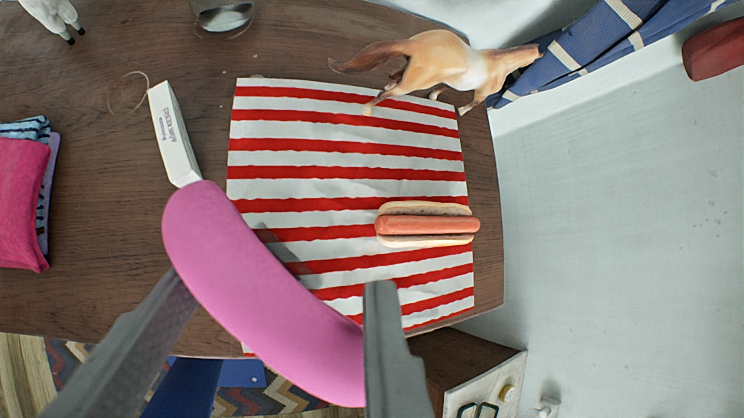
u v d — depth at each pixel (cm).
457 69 20.0
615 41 21.3
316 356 7.0
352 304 25.6
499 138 96.4
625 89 44.9
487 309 33.3
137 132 18.3
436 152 32.7
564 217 69.7
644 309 39.1
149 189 18.6
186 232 7.0
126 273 16.3
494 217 35.8
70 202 13.7
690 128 28.4
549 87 44.1
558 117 70.1
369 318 7.1
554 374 62.5
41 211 10.9
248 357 20.5
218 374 59.5
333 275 25.3
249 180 23.2
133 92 18.0
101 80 15.8
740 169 18.0
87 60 14.5
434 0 33.4
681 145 31.4
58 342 44.5
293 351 6.8
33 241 9.5
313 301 7.9
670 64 29.5
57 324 10.7
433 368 77.9
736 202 19.0
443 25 39.6
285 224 24.0
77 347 49.5
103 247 15.4
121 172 17.2
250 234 8.0
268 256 7.9
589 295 57.7
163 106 15.9
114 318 14.7
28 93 10.3
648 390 30.1
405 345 6.3
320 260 24.9
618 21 18.9
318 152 26.4
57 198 12.7
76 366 46.6
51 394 35.5
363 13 31.6
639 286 42.1
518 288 85.6
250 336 6.5
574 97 59.5
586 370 51.4
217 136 22.3
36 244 9.8
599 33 22.3
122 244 16.6
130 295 16.1
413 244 26.0
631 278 45.0
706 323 21.9
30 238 9.2
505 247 93.5
